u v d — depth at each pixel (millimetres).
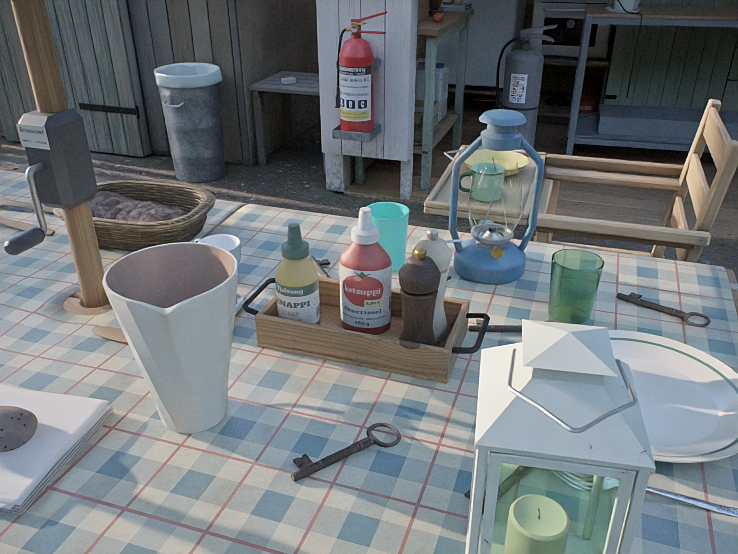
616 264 1151
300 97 4385
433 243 872
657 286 1086
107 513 674
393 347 863
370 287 909
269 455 749
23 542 644
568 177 1579
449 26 3314
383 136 3259
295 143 4282
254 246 1221
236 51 3580
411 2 2940
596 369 459
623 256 1181
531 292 1072
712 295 1061
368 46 2988
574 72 4967
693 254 1263
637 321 996
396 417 805
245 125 3763
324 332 888
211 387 755
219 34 3567
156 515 671
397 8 2969
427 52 3205
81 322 994
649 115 3894
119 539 645
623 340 919
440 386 858
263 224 1302
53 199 928
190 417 765
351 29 2954
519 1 4451
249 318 1003
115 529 656
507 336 960
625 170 1574
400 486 708
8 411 741
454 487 707
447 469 730
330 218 1327
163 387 737
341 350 893
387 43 3051
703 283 1093
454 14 3603
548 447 461
